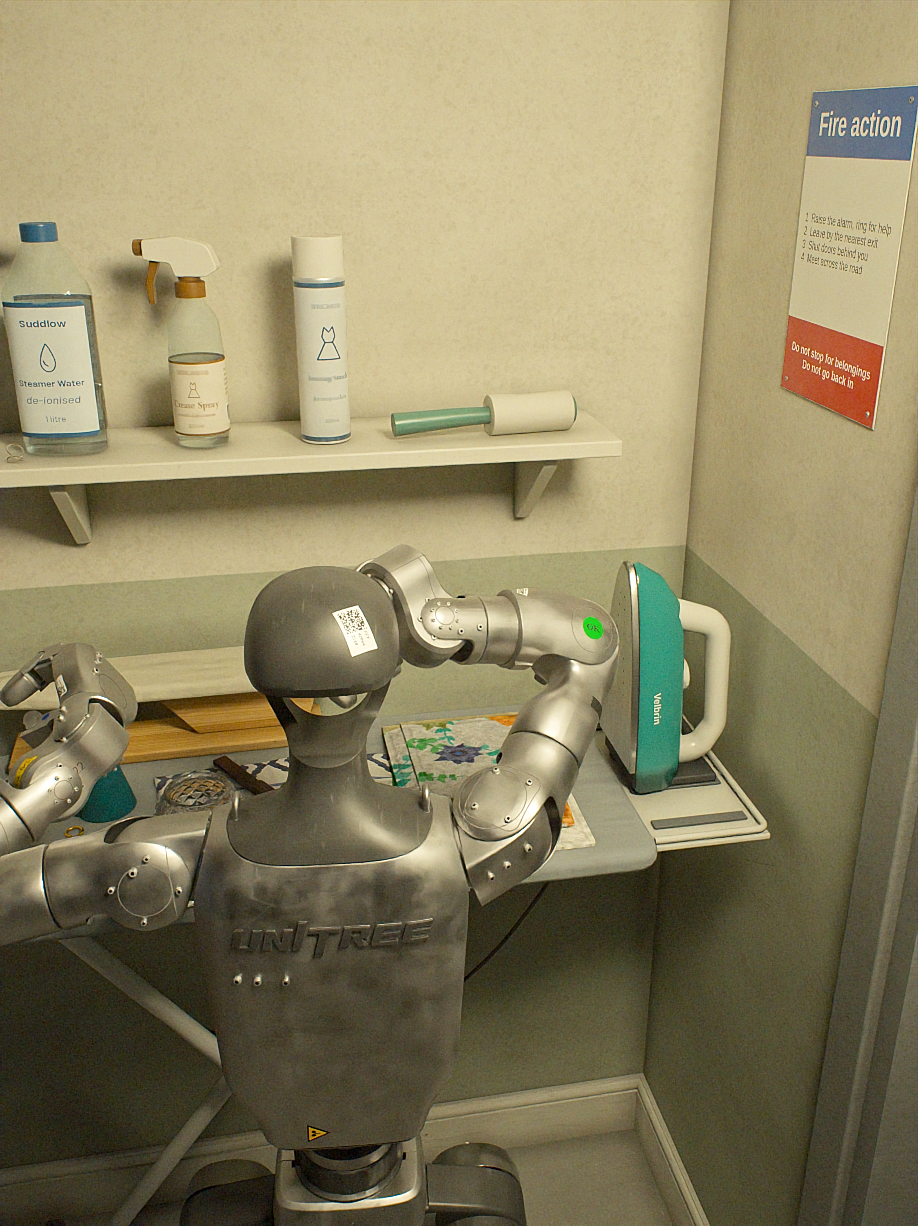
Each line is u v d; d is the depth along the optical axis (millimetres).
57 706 1370
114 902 840
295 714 879
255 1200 1028
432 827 859
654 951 1857
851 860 1191
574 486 1525
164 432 1359
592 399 1483
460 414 1321
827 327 1156
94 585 1453
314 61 1271
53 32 1213
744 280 1344
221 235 1322
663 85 1350
